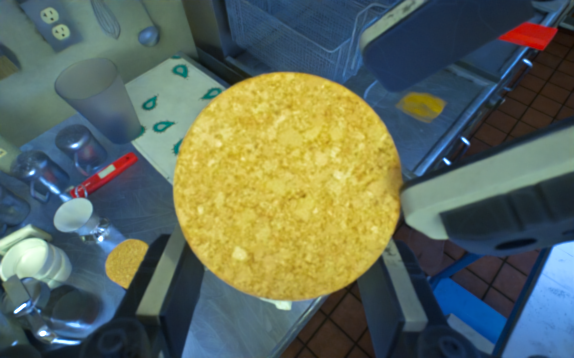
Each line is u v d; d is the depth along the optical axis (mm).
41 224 650
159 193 679
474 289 1410
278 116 75
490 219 52
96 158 702
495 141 1833
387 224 74
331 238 73
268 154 74
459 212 56
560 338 482
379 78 91
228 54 889
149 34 902
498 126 1891
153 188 686
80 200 593
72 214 603
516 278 1427
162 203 666
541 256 573
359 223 74
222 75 967
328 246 73
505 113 1944
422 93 803
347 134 75
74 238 631
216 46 875
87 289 577
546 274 532
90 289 577
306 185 74
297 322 560
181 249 87
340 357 1290
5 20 668
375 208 74
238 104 75
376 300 86
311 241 73
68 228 590
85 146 662
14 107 775
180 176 73
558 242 54
